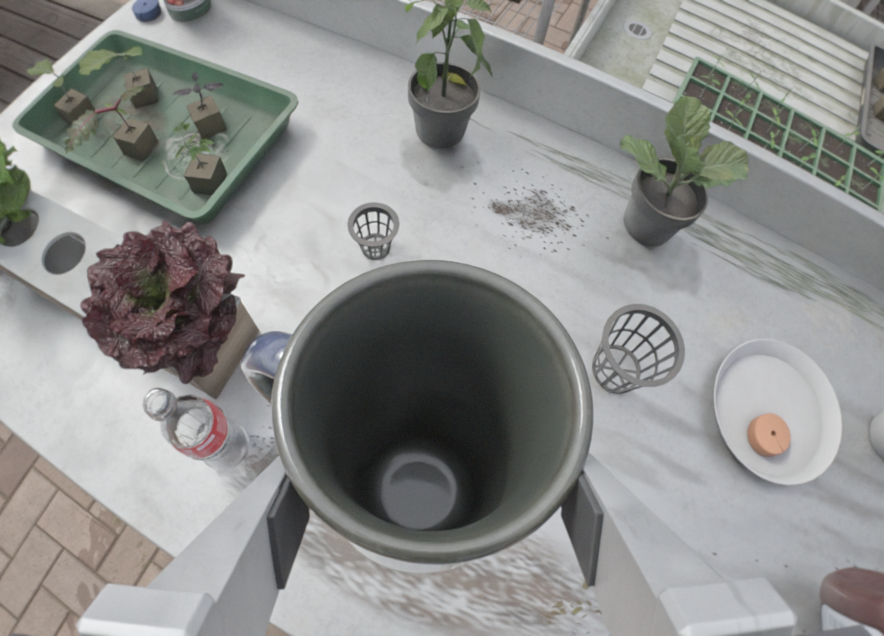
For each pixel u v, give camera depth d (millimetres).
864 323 643
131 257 452
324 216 655
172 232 468
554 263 647
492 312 170
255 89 690
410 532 135
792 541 527
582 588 501
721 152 558
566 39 2068
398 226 596
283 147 695
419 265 164
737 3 1129
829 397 580
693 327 624
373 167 689
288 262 626
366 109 730
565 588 499
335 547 503
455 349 194
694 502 540
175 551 490
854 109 1018
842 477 558
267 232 641
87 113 580
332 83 748
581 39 928
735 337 622
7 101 1479
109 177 609
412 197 673
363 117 724
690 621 78
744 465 559
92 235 531
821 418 583
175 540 495
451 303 173
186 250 452
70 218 538
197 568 97
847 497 548
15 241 617
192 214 594
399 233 651
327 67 761
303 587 487
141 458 524
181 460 527
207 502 512
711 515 535
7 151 531
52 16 1650
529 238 659
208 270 470
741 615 78
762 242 683
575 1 2182
